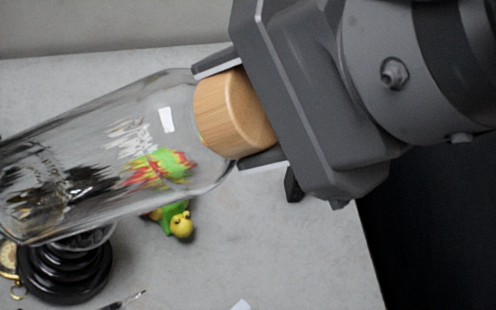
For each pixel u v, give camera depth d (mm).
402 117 450
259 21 503
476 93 418
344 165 507
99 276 1020
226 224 1093
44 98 1163
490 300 944
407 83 438
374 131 484
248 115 557
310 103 505
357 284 1068
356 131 492
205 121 558
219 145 562
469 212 973
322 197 535
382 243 1238
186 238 1078
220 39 1252
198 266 1061
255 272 1064
